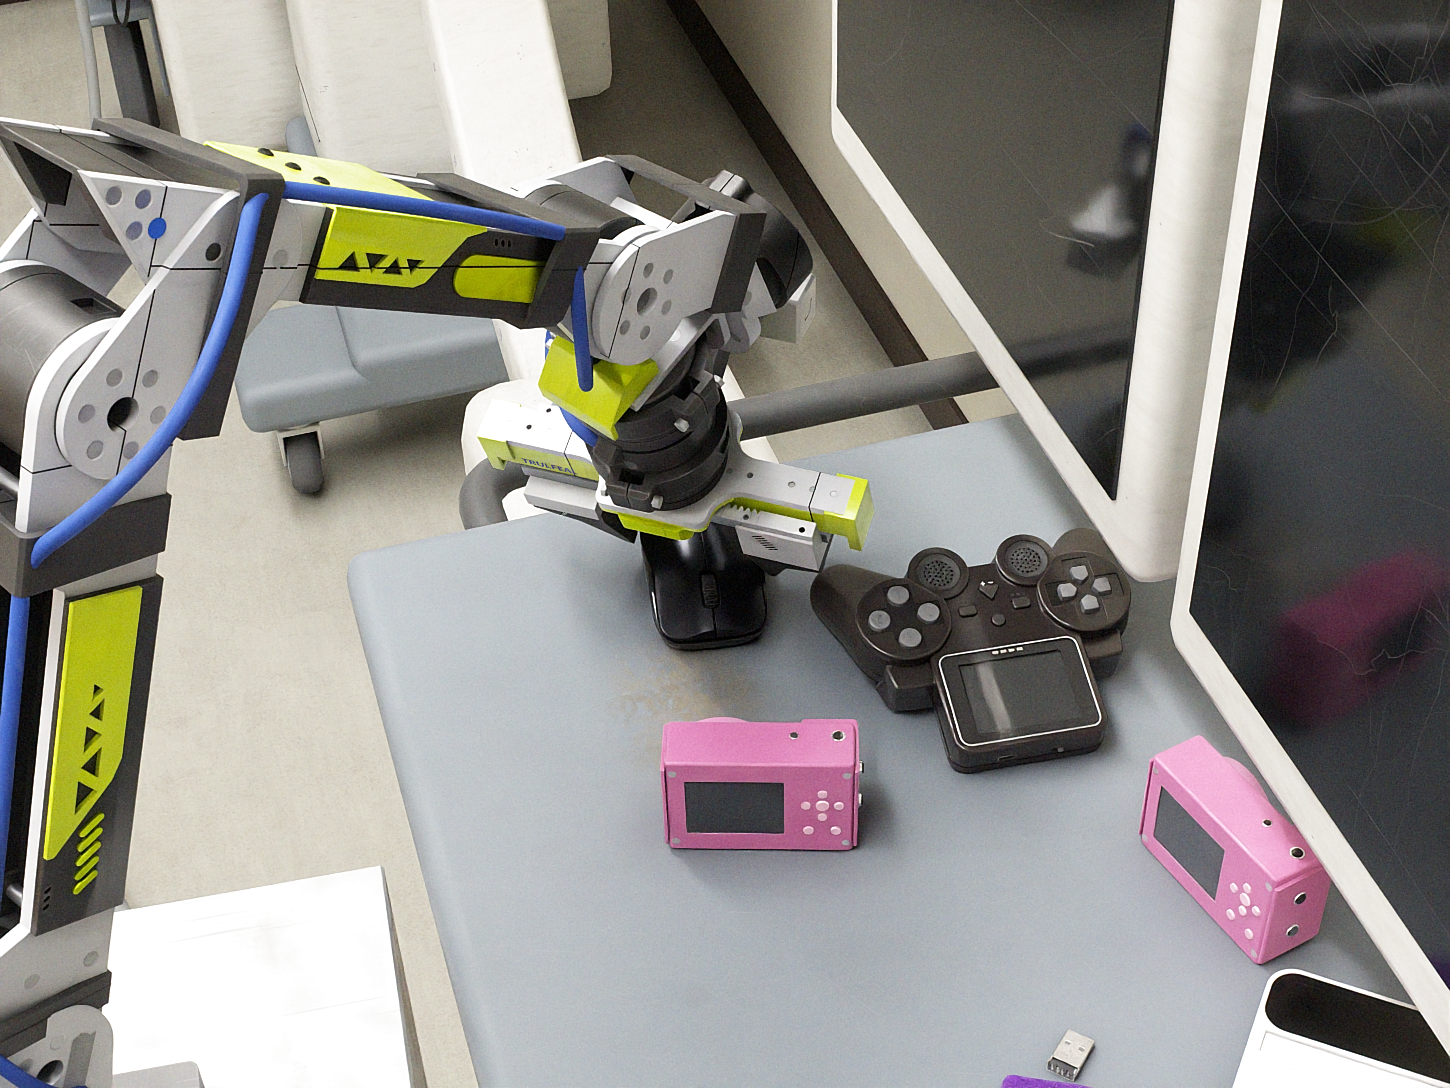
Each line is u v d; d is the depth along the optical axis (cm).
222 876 212.1
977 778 98.5
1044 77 85.5
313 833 216.1
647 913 93.1
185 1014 95.8
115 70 306.4
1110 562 102.6
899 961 90.8
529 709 102.6
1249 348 73.4
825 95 278.4
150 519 70.0
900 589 101.3
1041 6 84.3
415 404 269.6
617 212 85.4
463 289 76.5
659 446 93.0
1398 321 63.7
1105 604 101.3
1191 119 74.8
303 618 240.2
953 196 98.7
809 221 296.3
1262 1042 86.0
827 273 289.3
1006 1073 86.3
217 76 272.7
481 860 95.6
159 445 63.8
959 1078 86.2
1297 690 75.4
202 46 269.5
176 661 235.5
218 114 276.0
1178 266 78.7
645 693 103.2
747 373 272.7
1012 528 111.7
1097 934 91.5
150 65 338.8
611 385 88.4
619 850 95.8
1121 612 101.1
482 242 76.4
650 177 89.4
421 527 251.6
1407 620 66.9
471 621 107.4
